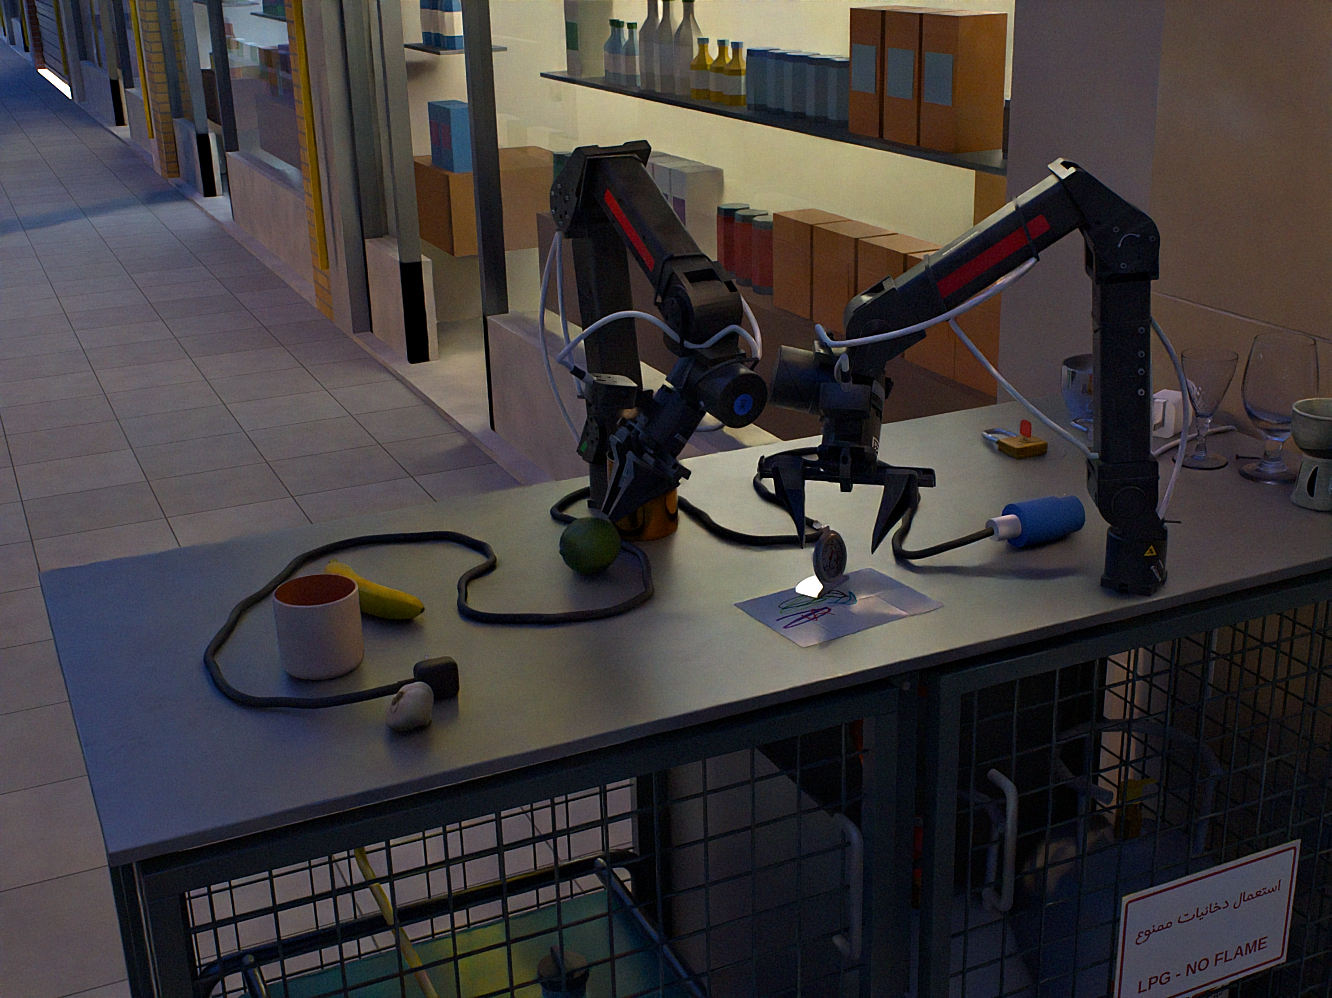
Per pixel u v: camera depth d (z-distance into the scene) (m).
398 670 1.542
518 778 1.400
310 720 1.450
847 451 1.562
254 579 1.766
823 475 1.581
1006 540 1.810
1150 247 1.523
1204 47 2.177
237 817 1.297
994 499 1.936
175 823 1.291
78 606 1.709
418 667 1.468
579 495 1.978
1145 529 1.623
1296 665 2.217
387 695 1.461
